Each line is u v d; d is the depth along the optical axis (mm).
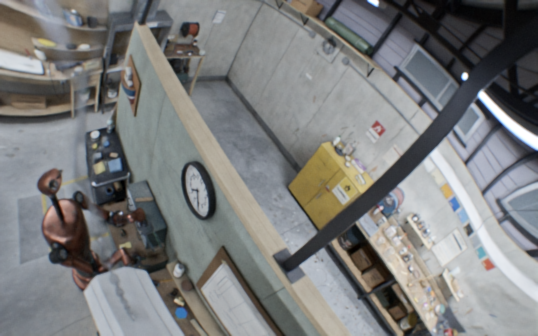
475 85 401
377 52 3369
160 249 2054
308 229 4208
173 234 1836
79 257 1429
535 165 2089
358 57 3524
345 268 3801
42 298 1831
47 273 1950
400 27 2930
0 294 1774
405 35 2928
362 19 3331
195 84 5297
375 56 3414
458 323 2905
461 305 2890
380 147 3665
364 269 3887
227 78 5826
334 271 3897
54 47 2536
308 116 4476
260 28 4733
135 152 2166
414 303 2938
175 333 564
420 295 3084
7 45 2463
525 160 2081
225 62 5441
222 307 1505
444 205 3078
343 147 4025
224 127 4836
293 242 3918
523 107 1175
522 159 2101
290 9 4100
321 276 3738
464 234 2853
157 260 2052
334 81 3939
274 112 5022
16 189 2257
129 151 2349
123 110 2323
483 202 2556
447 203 3120
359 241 3755
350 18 3482
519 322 2436
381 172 3742
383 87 3387
